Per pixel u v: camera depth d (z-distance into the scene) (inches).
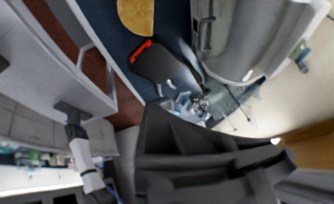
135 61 10.65
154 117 3.99
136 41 10.86
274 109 18.32
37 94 10.37
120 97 77.18
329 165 3.36
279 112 17.00
